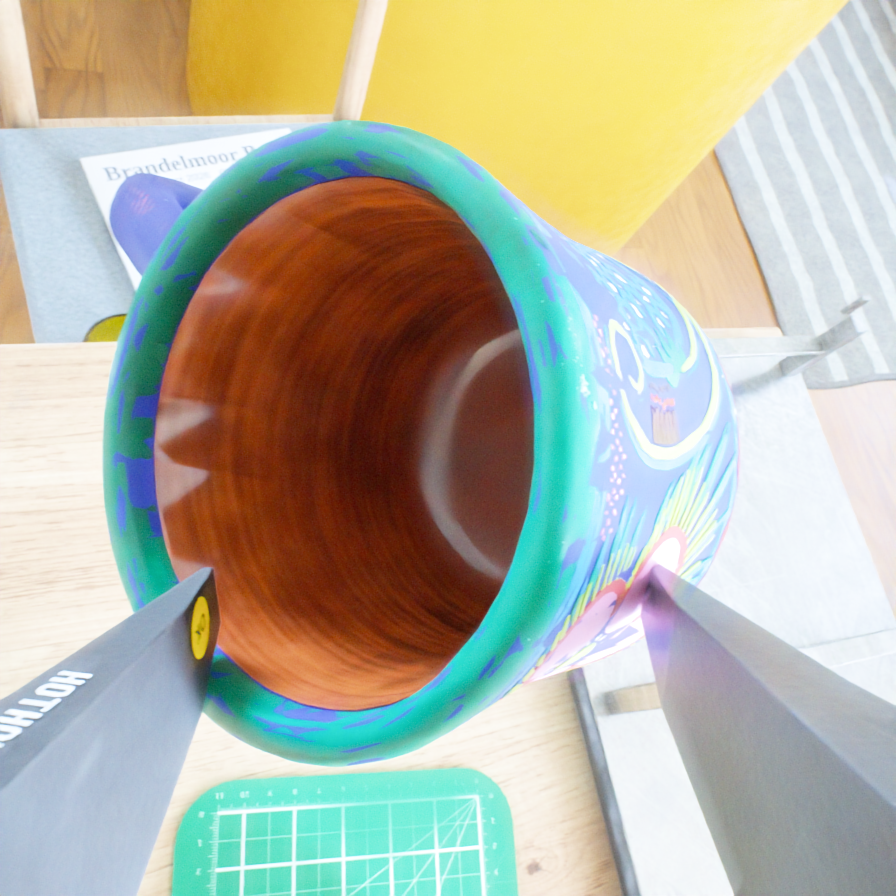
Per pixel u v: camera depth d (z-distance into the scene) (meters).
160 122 0.920
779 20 0.972
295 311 0.152
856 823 0.074
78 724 0.084
